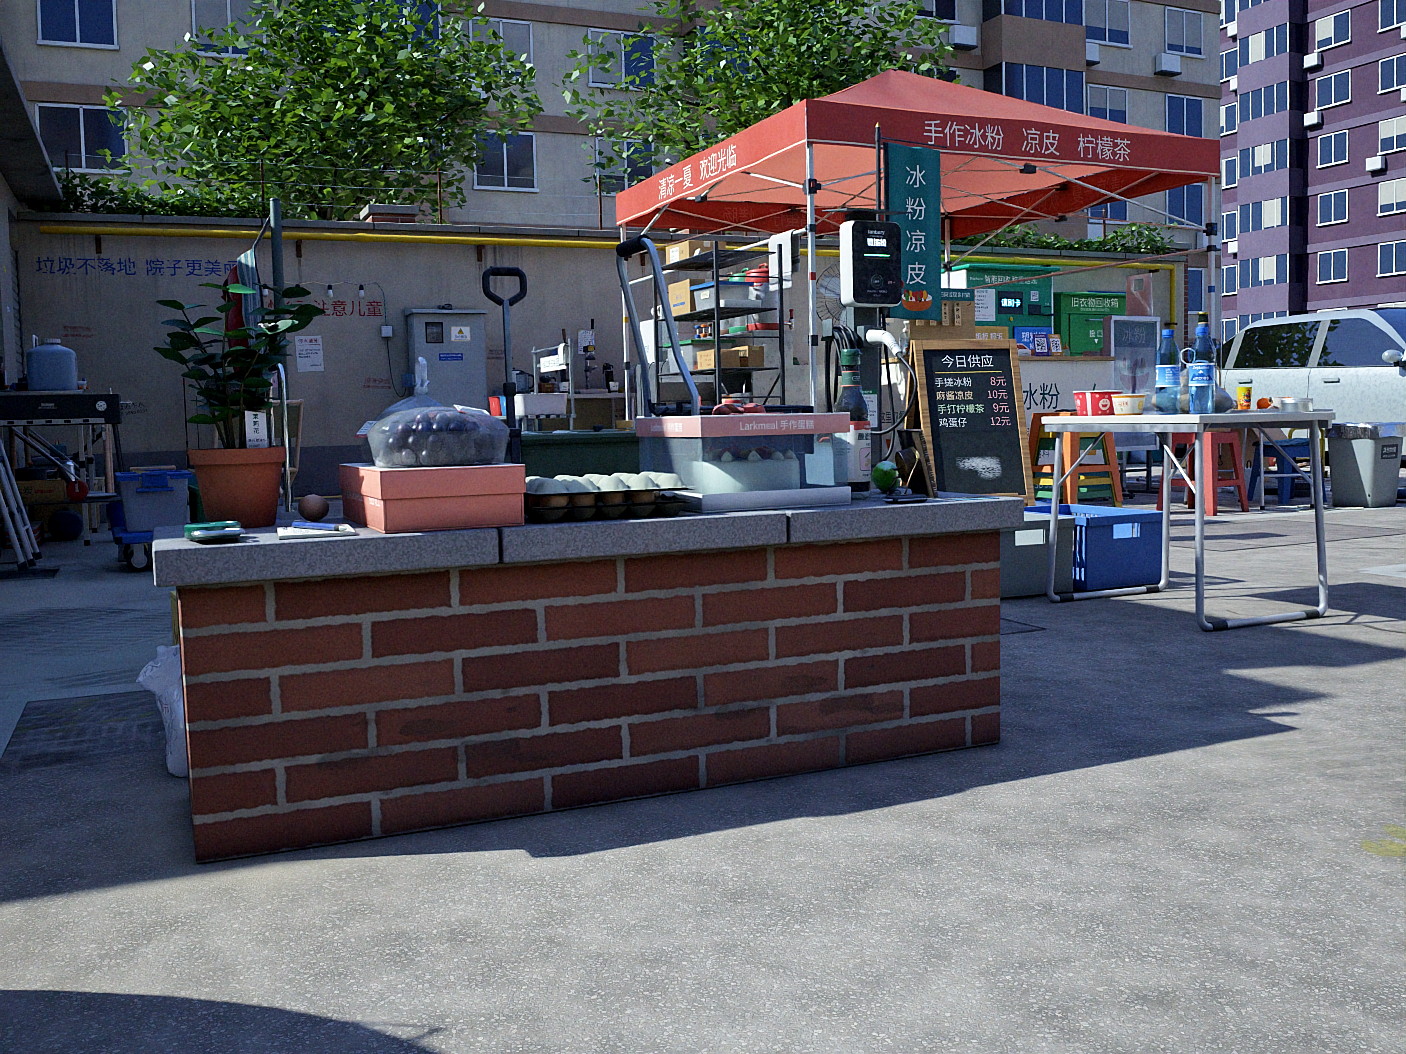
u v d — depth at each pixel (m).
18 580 4.927
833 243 12.041
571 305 11.069
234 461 1.834
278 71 12.205
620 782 1.890
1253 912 1.413
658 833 1.748
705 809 1.851
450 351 10.354
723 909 1.471
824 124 6.660
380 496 1.704
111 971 1.326
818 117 6.644
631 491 1.878
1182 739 2.167
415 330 10.226
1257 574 4.253
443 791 1.780
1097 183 8.836
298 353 10.162
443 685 1.770
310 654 1.693
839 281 7.226
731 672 1.953
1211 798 1.834
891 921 1.423
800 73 14.070
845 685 2.038
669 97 14.917
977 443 5.895
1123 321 7.978
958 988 1.250
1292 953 1.302
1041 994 1.231
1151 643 3.059
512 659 1.809
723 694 1.950
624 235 9.316
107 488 7.331
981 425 5.915
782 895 1.510
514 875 1.597
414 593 1.745
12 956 1.365
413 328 10.246
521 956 1.352
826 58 14.936
